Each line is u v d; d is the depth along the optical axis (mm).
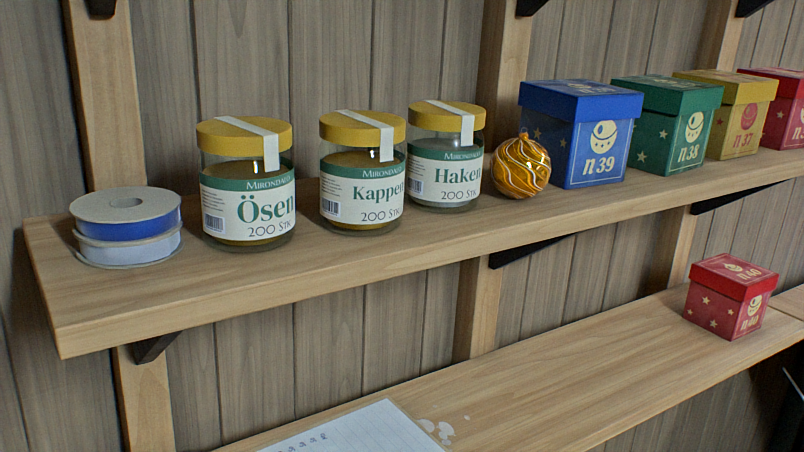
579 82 708
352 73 695
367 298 816
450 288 893
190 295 420
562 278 1028
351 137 491
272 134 458
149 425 659
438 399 816
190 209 563
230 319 716
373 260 489
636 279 1148
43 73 536
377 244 512
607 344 958
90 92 524
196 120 619
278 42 638
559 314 1057
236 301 435
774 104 865
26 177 555
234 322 720
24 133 543
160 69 585
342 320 805
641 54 947
